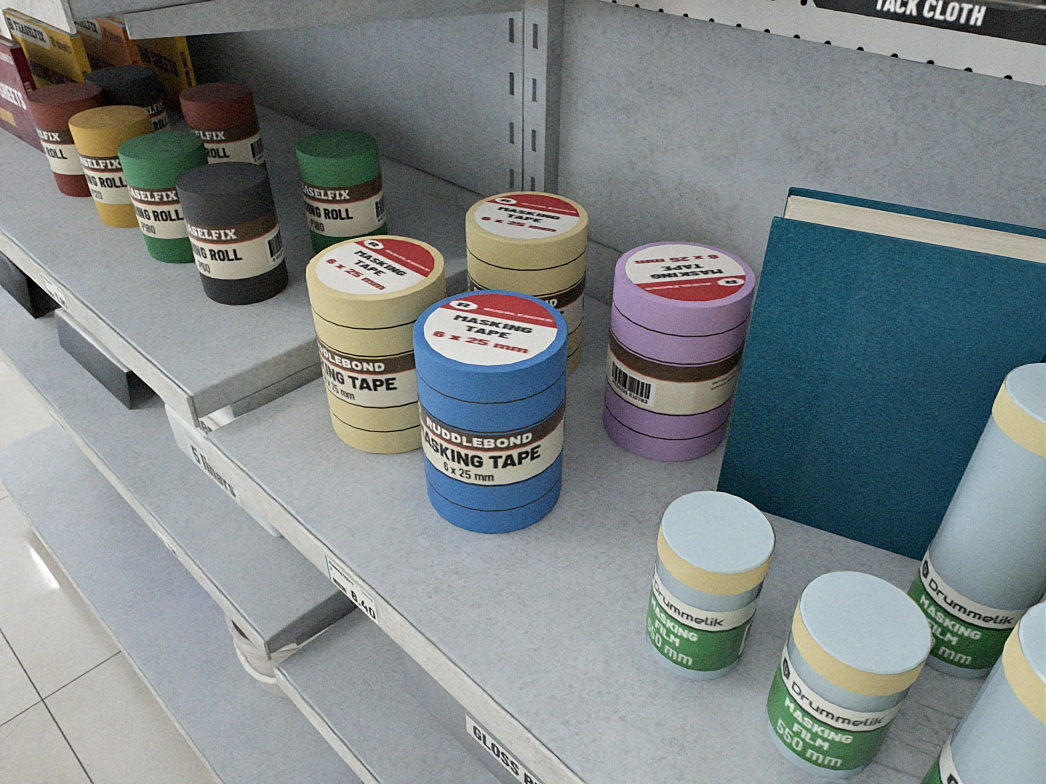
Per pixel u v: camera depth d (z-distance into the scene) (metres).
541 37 0.754
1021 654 0.336
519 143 0.835
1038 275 0.442
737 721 0.482
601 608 0.548
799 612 0.420
